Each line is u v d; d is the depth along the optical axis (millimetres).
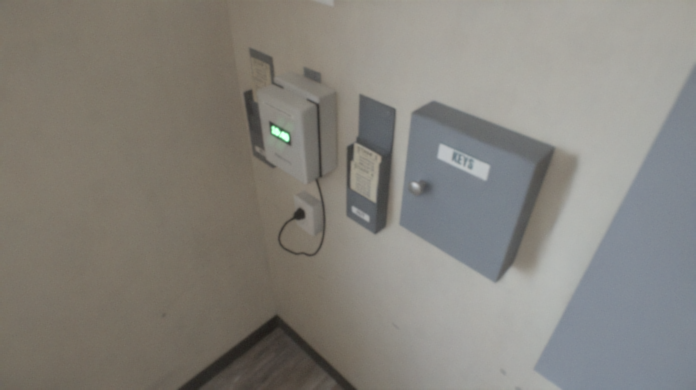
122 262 1291
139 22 1028
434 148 775
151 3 1029
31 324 1167
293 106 966
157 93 1138
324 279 1507
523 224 767
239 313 1827
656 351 610
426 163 806
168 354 1618
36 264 1105
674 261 537
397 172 984
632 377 659
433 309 1125
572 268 768
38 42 901
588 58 597
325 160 1086
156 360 1585
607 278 613
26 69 907
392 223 1084
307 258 1528
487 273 823
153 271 1391
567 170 692
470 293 993
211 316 1702
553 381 784
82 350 1326
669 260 541
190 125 1253
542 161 665
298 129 982
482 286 954
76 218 1128
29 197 1022
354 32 884
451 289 1036
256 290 1843
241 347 1946
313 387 1861
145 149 1184
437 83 795
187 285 1531
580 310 671
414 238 1048
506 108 719
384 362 1467
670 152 486
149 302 1437
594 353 689
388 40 831
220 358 1866
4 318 1106
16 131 943
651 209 529
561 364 751
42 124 974
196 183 1361
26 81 916
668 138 482
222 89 1278
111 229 1216
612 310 631
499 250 775
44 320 1190
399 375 1431
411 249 1076
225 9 1173
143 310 1433
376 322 1379
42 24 893
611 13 554
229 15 1182
